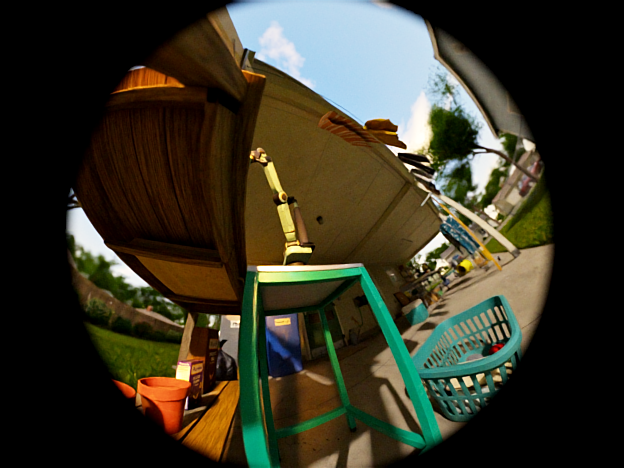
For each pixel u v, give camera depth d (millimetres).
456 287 1778
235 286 424
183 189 207
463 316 328
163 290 379
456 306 917
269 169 517
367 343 1646
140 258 216
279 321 1507
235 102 125
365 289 323
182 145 148
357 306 2904
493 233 739
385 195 2334
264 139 1243
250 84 119
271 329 1384
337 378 348
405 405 199
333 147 1497
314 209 2224
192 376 197
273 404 433
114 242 129
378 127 817
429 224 3883
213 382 334
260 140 1238
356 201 2298
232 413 149
